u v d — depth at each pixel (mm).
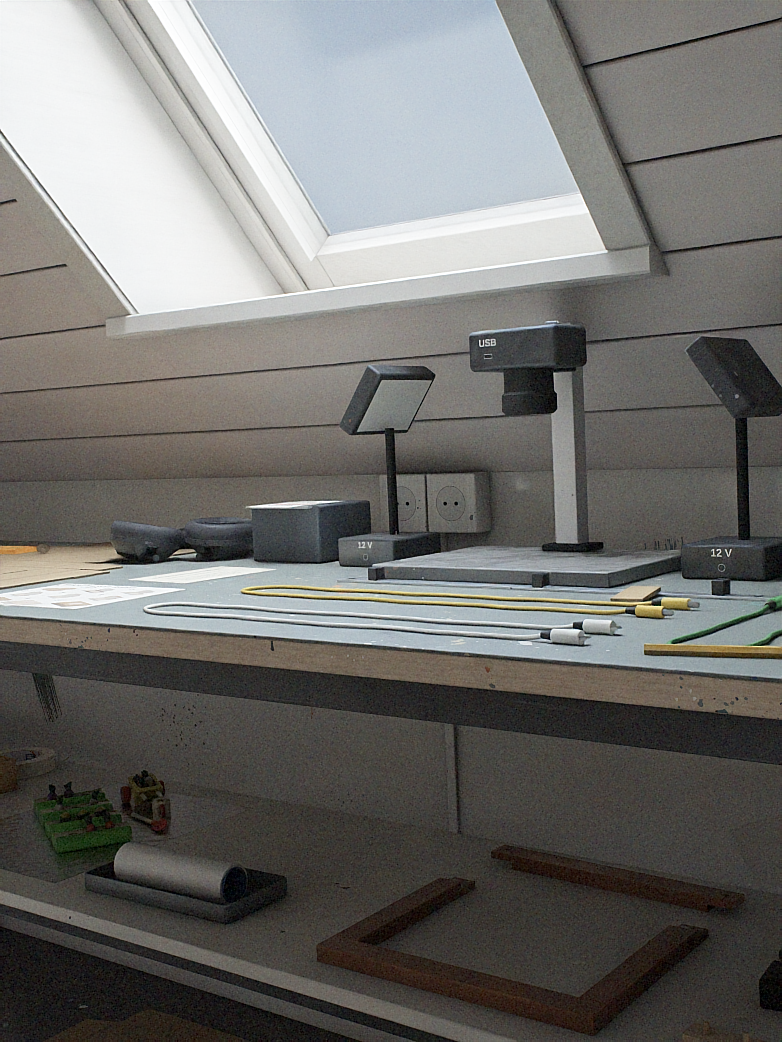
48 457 2356
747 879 1648
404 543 1572
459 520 1822
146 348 1950
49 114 1754
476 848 1679
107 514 2338
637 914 1432
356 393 1571
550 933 1389
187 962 1450
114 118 1844
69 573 1651
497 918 1438
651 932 1380
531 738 1827
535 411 1420
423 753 1946
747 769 1635
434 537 1622
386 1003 1241
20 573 1681
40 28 1742
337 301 1637
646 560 1376
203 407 2011
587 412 1650
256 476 2123
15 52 1711
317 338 1759
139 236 1881
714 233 1347
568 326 1404
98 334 1975
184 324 1807
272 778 2142
